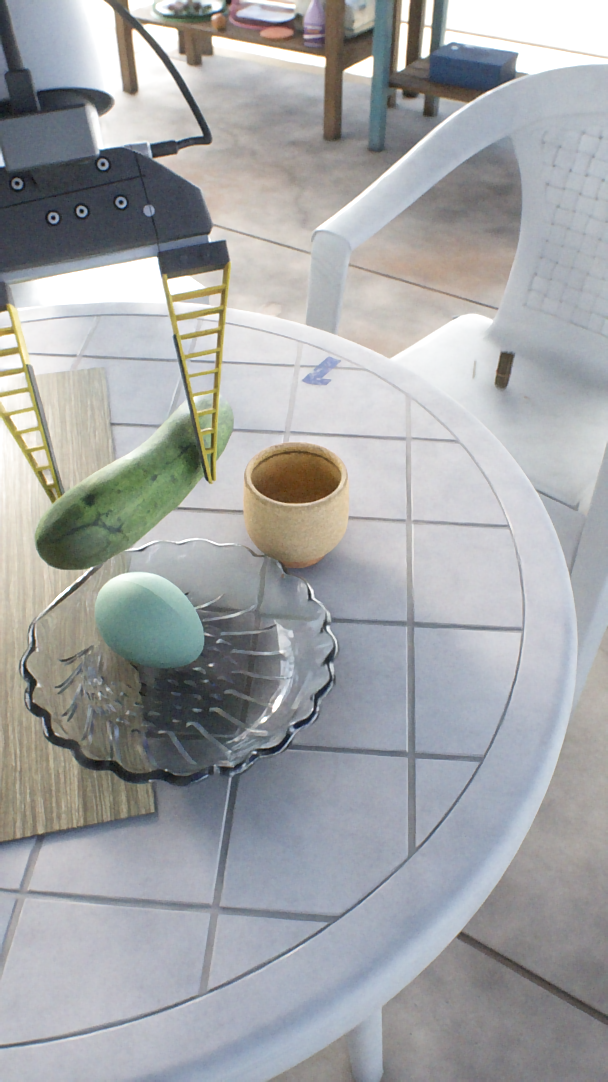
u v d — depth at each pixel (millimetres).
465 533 724
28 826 536
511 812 548
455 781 562
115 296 1171
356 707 602
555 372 1425
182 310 974
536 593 677
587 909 1224
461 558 704
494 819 544
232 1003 467
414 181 1315
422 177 1321
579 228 1380
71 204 469
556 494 1201
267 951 487
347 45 3139
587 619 1255
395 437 816
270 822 542
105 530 472
